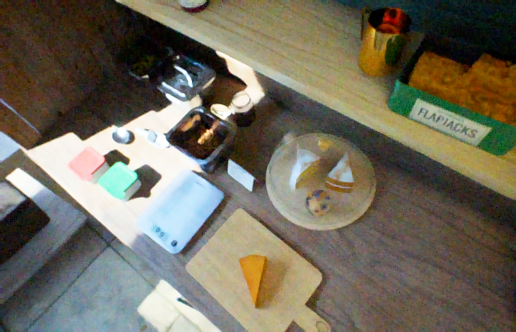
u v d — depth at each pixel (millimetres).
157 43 1181
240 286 829
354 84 617
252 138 1067
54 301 1770
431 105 515
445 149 534
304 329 770
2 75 973
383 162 983
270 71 663
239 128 1091
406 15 561
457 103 537
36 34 986
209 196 958
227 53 714
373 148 989
